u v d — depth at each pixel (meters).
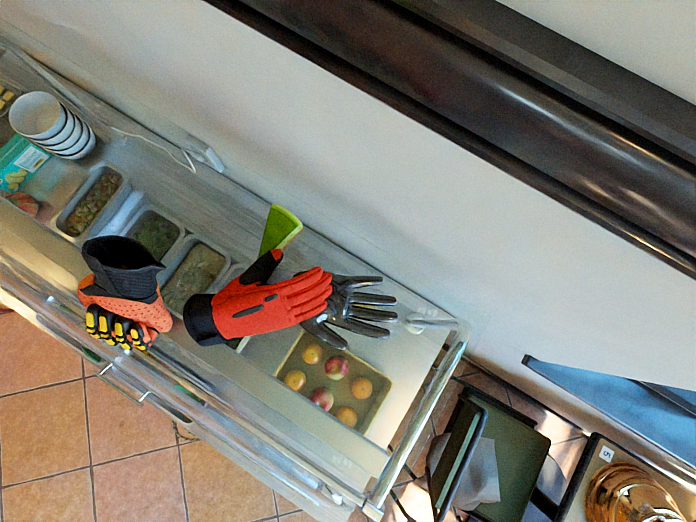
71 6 0.553
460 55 0.215
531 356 0.903
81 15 0.563
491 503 1.269
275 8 0.261
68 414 1.723
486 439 1.311
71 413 1.724
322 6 0.236
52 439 1.699
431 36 0.216
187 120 0.761
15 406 1.723
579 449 1.753
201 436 0.930
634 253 0.316
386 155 0.410
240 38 0.366
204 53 0.441
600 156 0.217
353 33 0.240
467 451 0.926
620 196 0.234
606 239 0.320
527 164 0.275
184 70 0.525
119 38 0.559
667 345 0.436
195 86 0.557
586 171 0.232
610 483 1.019
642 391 0.893
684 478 1.261
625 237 0.273
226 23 0.356
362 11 0.224
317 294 0.510
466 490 1.231
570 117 0.210
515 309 0.645
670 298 0.345
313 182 0.652
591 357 0.643
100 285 0.461
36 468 1.673
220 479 1.685
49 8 0.620
